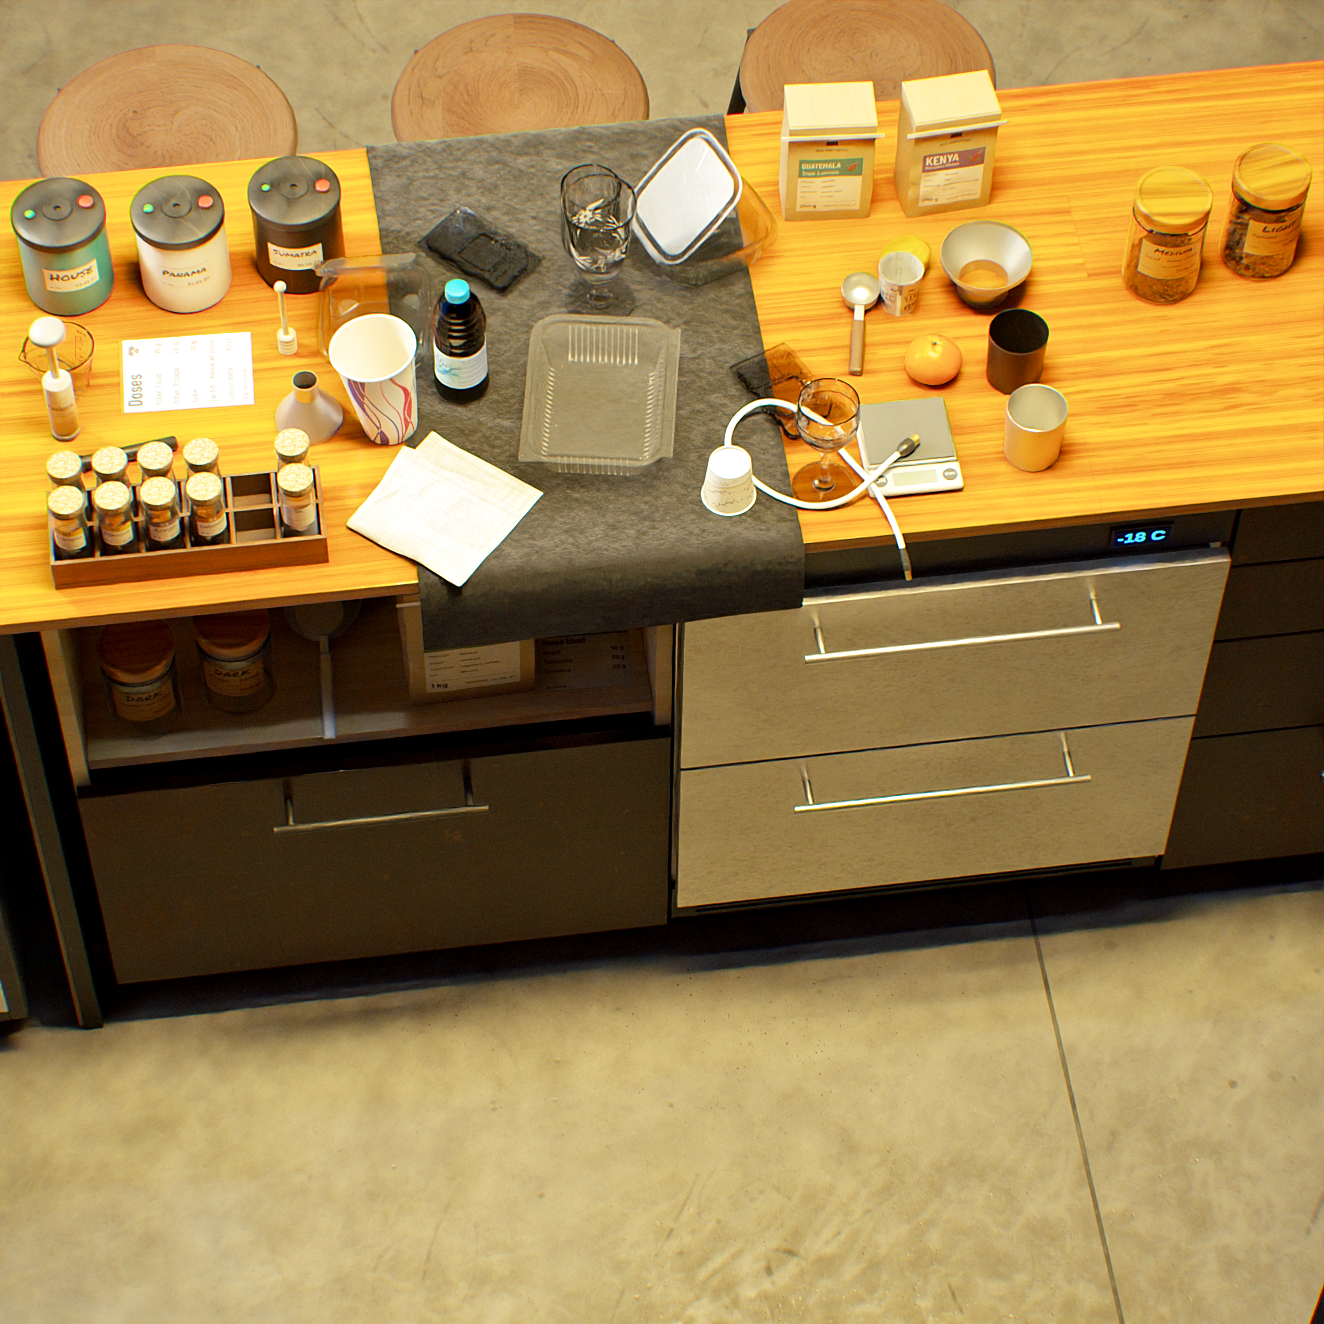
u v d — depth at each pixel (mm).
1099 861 4651
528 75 4706
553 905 4553
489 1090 4606
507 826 4392
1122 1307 4451
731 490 3957
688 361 4104
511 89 4693
